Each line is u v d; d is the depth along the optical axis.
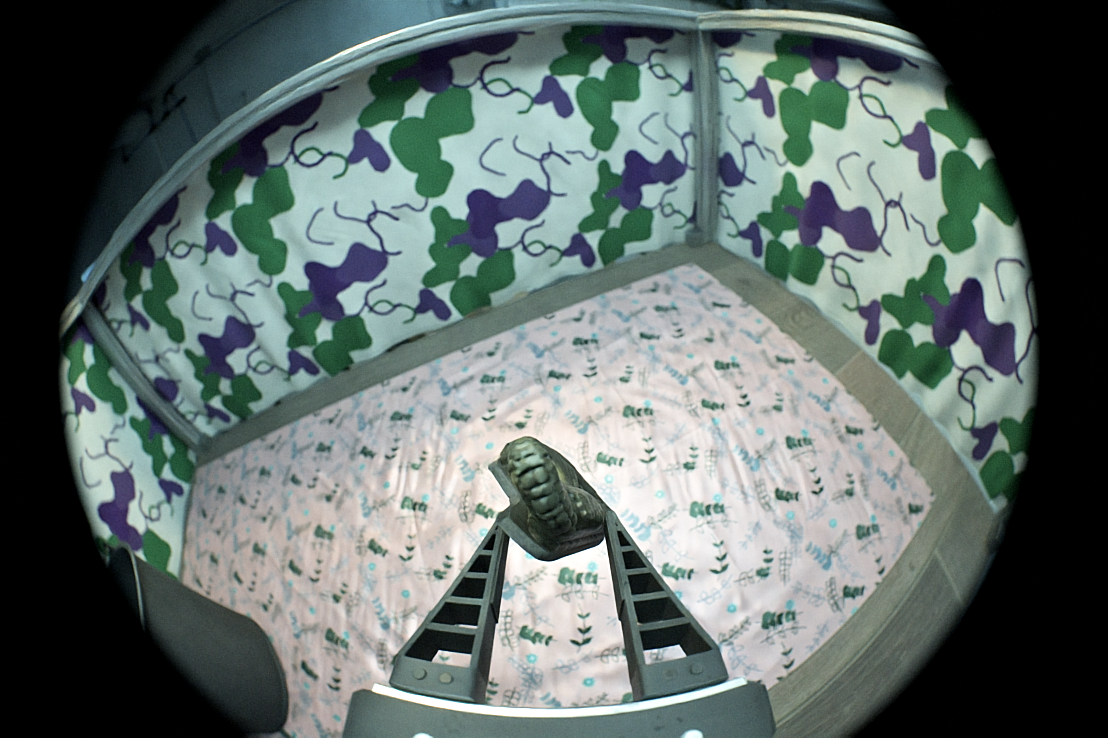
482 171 0.576
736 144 0.591
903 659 0.114
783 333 0.557
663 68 0.523
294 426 0.607
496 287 0.742
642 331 0.627
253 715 0.120
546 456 0.130
